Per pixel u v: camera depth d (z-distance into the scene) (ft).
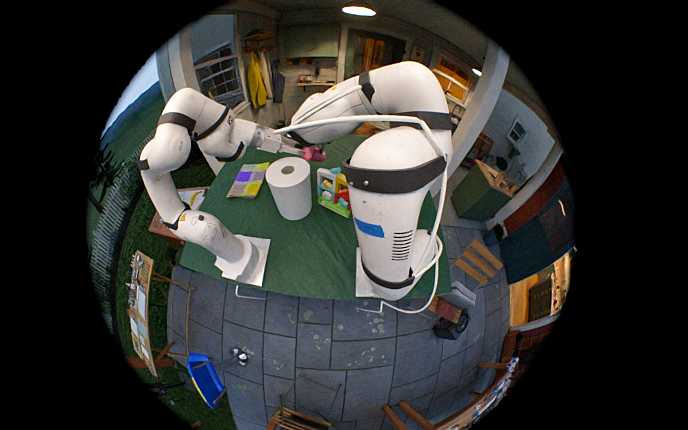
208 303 3.649
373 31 2.768
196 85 1.345
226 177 2.308
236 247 1.244
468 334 3.271
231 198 2.088
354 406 2.320
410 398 2.263
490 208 4.791
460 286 2.396
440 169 0.382
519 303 3.235
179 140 0.439
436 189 3.758
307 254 1.758
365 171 0.358
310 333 3.641
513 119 3.196
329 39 3.239
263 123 5.601
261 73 3.241
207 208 1.983
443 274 1.679
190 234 0.801
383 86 0.393
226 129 0.817
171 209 0.753
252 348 3.198
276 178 1.425
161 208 0.659
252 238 1.754
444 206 6.107
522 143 4.144
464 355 2.815
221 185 2.216
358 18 2.100
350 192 0.486
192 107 0.427
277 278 1.601
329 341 3.552
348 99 0.553
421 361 3.065
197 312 3.392
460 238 5.325
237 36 1.295
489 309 3.622
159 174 0.534
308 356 3.282
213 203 2.033
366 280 1.562
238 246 1.282
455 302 2.436
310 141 0.881
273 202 2.078
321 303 4.093
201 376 0.962
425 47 2.790
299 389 2.650
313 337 3.588
